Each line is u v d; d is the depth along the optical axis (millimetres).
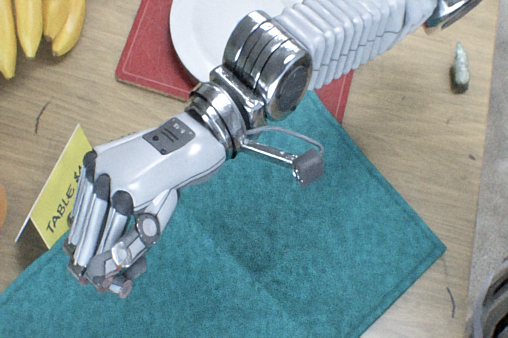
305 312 1126
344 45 1033
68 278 1133
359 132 1250
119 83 1269
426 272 1162
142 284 1133
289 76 956
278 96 954
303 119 1240
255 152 951
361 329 1119
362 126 1255
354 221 1185
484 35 1333
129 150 903
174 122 934
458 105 1277
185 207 1183
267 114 966
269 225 1177
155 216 883
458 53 1283
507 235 2086
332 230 1178
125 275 912
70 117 1242
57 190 1134
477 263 2052
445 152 1242
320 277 1148
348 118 1260
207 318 1116
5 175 1198
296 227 1177
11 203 1180
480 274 2040
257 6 1325
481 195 2129
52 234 1132
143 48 1289
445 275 1161
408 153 1239
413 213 1194
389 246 1171
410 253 1168
